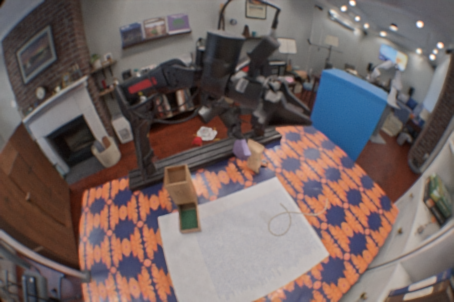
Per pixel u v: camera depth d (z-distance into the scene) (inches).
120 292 12.36
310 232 19.95
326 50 129.49
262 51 7.31
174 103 95.68
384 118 71.29
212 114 19.95
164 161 29.42
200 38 77.90
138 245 18.43
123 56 62.37
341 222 20.31
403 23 44.40
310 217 21.77
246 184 27.02
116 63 62.46
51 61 29.48
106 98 70.80
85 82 47.83
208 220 22.25
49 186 33.22
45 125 41.57
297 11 87.46
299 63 126.11
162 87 11.53
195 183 27.27
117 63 62.81
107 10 39.70
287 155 31.92
